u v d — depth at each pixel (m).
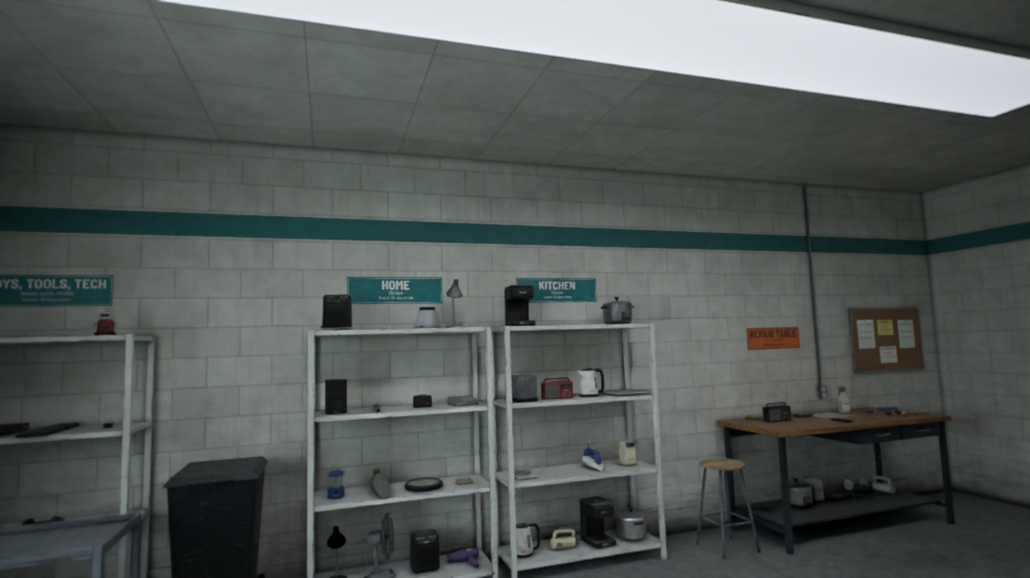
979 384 5.542
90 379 3.584
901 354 5.740
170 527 3.130
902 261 5.900
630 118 3.800
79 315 3.601
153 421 3.668
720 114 3.781
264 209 4.008
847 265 5.658
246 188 3.985
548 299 4.613
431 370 4.261
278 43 2.736
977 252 5.559
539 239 4.643
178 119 3.582
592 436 4.614
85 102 3.302
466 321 4.383
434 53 2.876
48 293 3.559
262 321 3.931
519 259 4.572
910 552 4.188
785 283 5.392
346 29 2.635
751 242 5.314
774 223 5.424
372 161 4.282
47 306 3.552
